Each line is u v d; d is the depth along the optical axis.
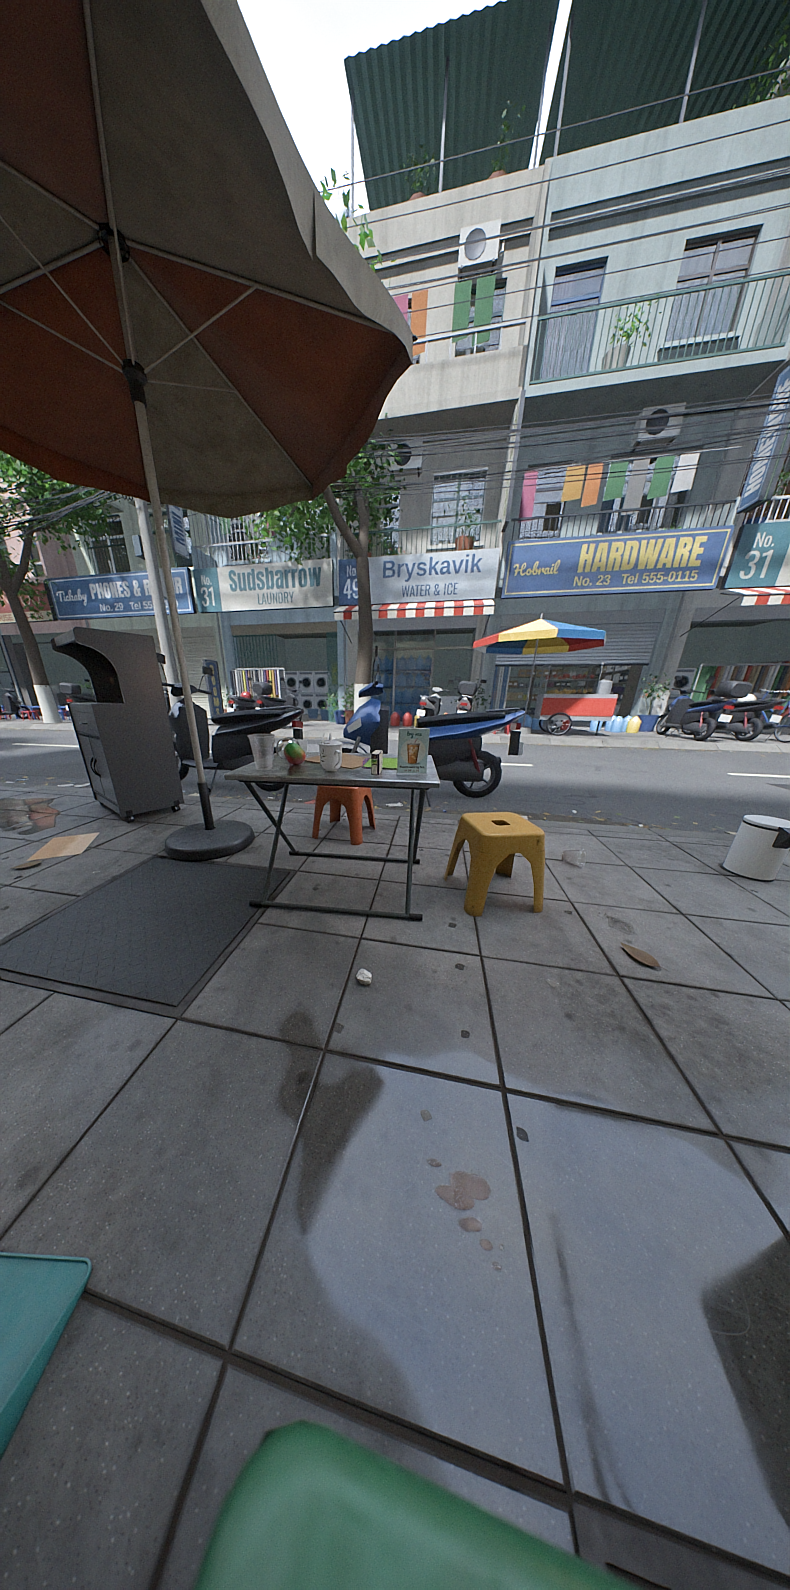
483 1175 0.580
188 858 1.669
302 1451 0.153
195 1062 0.756
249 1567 0.131
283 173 0.710
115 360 1.415
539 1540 0.140
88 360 1.381
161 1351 0.420
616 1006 0.902
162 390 1.526
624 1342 0.429
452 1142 0.623
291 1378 0.407
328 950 1.094
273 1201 0.549
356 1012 0.881
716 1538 0.327
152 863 1.653
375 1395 0.394
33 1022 0.844
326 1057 0.770
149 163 0.870
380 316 1.030
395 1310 0.450
